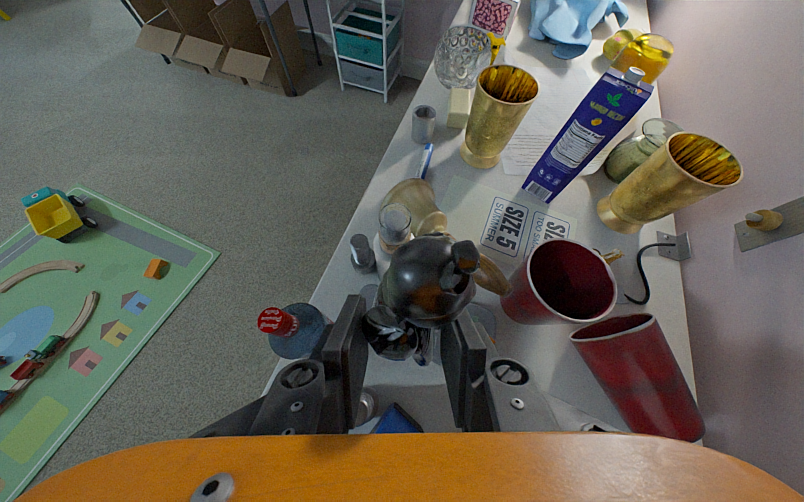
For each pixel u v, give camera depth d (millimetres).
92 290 1076
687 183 271
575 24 582
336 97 1672
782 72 326
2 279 1089
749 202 314
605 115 264
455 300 55
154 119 1519
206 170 1381
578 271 262
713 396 287
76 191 1284
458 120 425
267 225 1259
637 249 357
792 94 307
